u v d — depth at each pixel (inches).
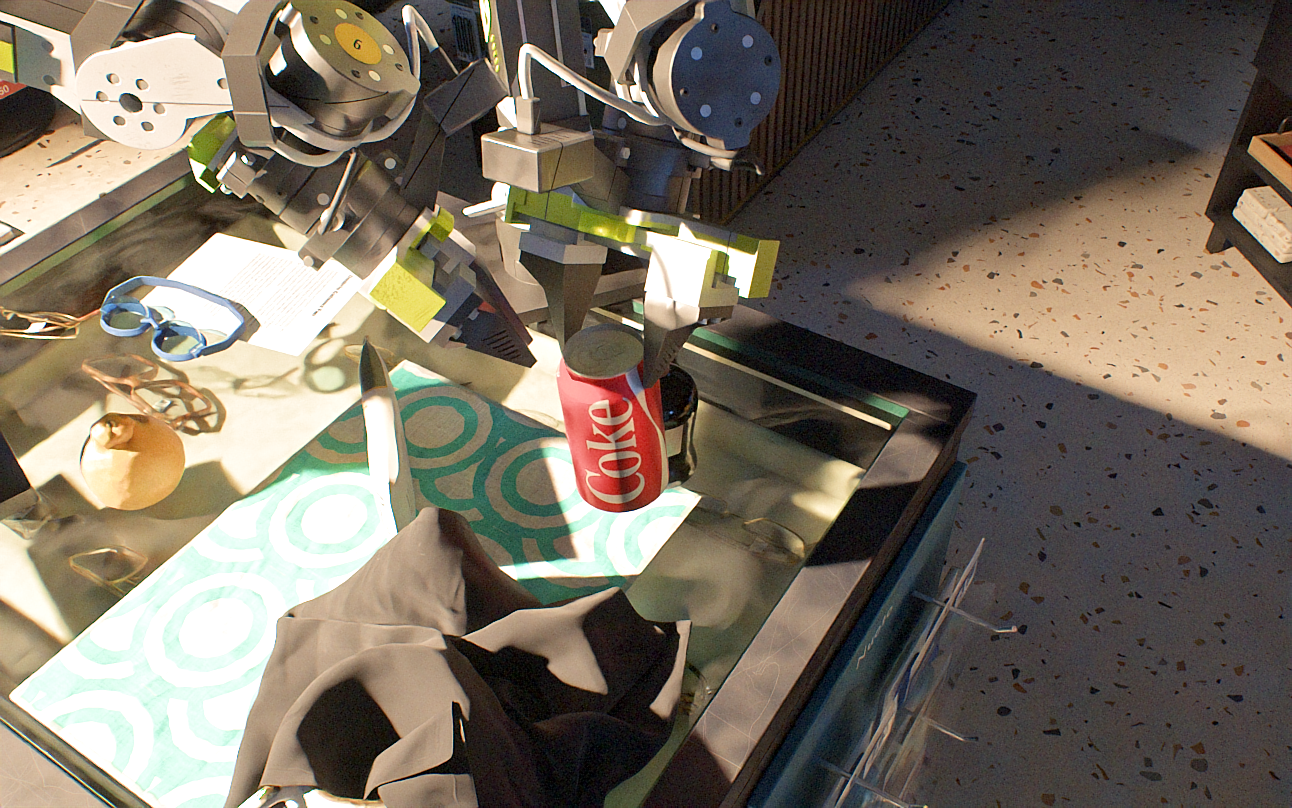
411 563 27.25
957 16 130.75
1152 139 110.78
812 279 95.99
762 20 89.14
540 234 27.38
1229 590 72.05
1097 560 73.98
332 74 21.72
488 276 26.94
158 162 46.97
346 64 21.95
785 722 29.13
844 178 106.99
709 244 24.59
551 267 26.90
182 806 26.47
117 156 47.33
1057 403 84.58
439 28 131.36
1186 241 98.72
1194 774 63.14
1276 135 89.13
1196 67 120.92
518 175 22.36
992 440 81.98
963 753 64.35
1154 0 132.64
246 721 27.80
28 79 22.31
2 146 47.43
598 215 25.18
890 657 37.33
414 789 22.77
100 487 31.78
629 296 39.65
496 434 35.06
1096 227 100.49
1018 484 78.88
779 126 98.94
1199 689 66.98
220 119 24.07
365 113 22.63
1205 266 96.13
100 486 31.76
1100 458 80.48
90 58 21.66
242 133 22.20
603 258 27.71
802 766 30.84
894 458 34.01
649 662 28.64
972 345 89.49
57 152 47.66
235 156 22.94
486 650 27.51
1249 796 62.15
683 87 22.03
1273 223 89.82
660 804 26.29
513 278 39.78
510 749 25.02
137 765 27.26
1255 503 77.18
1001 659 68.75
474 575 27.57
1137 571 73.28
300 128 22.60
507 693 27.14
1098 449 81.11
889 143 111.28
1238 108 114.65
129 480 31.71
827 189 105.72
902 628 37.25
